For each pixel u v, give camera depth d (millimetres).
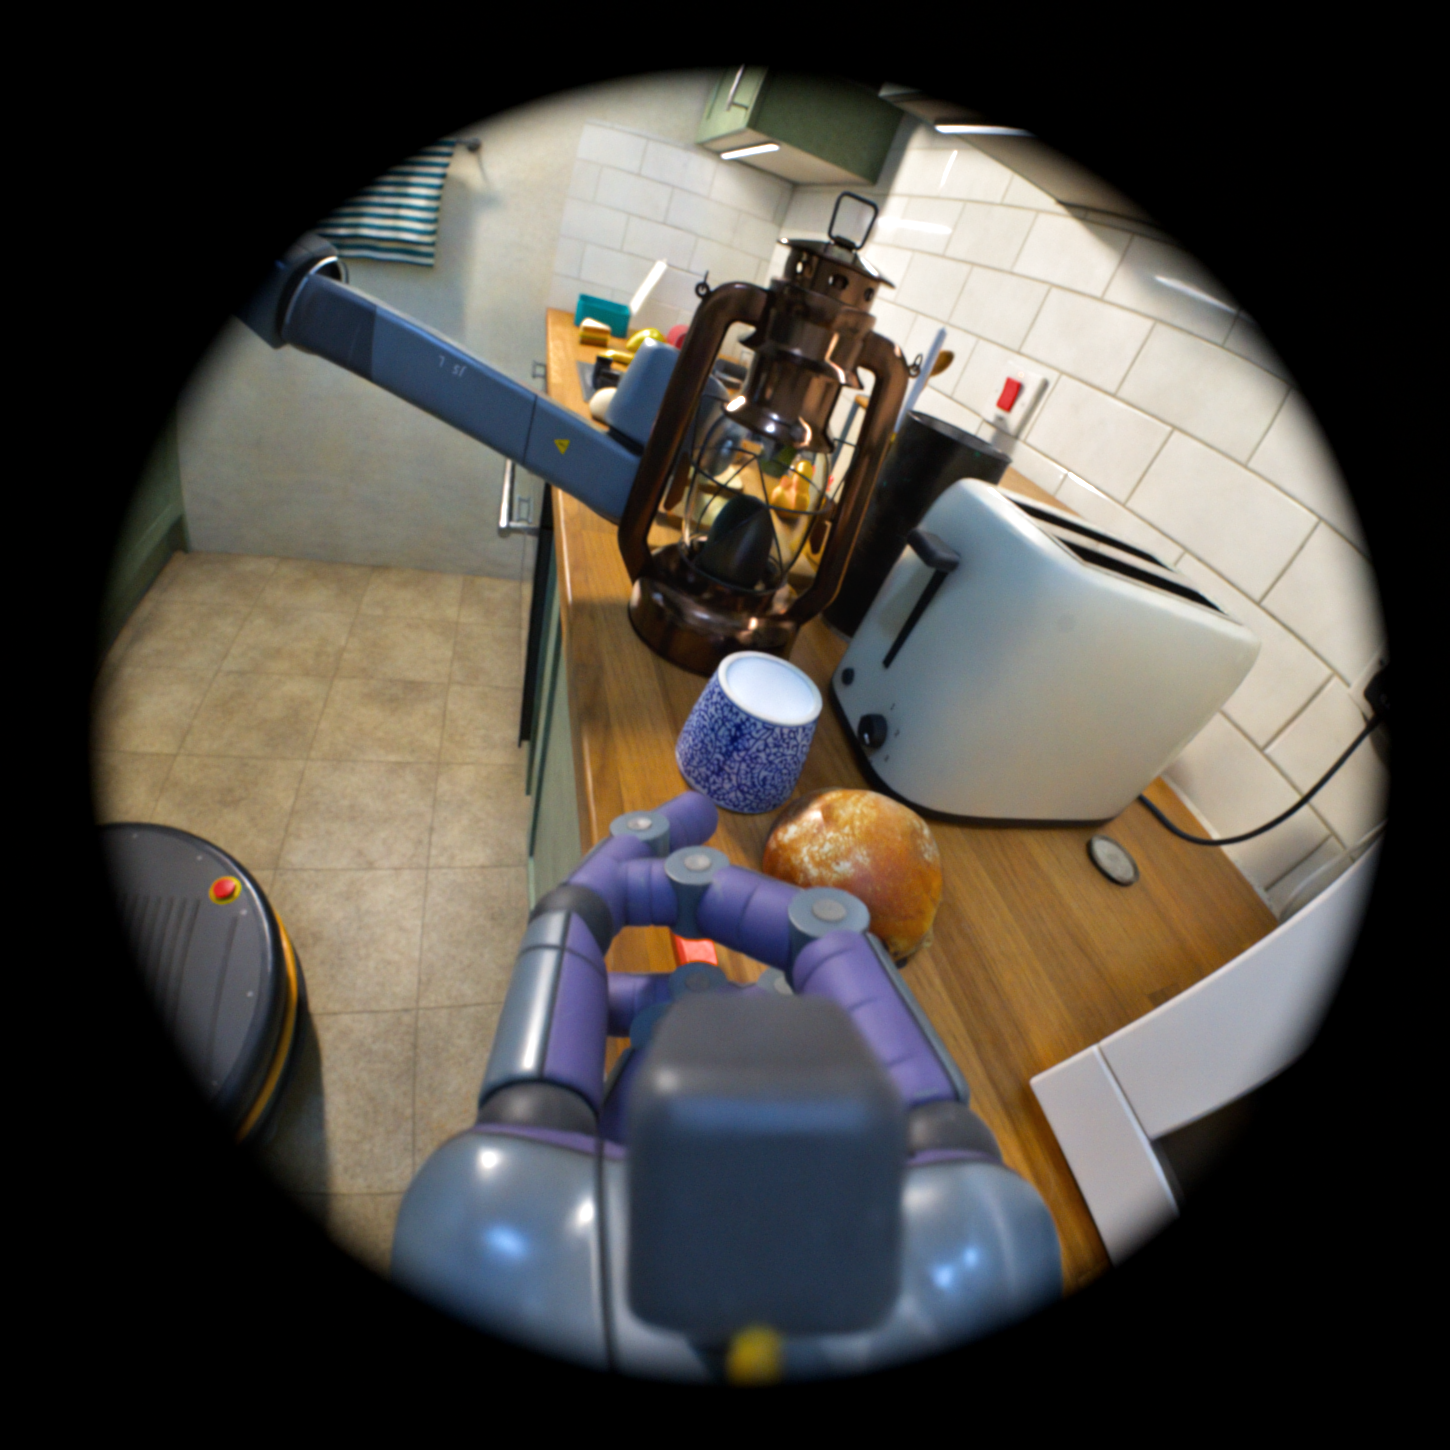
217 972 685
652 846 176
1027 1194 76
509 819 1339
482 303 1445
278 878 1049
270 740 1262
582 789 337
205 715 1240
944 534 352
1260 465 478
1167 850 473
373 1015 944
